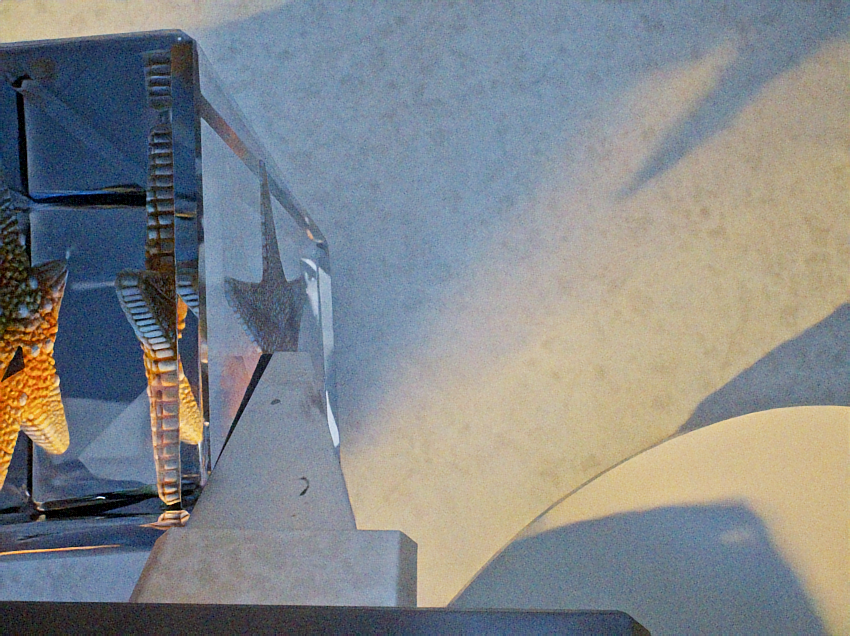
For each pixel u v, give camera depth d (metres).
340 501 0.069
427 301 0.191
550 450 0.185
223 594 0.054
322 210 0.195
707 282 0.190
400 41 0.201
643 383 0.186
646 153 0.195
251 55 0.202
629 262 0.191
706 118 0.196
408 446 0.186
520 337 0.189
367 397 0.188
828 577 0.165
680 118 0.196
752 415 0.154
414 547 0.060
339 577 0.056
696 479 0.162
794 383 0.185
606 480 0.165
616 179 0.194
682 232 0.192
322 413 0.085
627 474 0.164
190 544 0.058
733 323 0.188
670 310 0.189
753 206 0.192
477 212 0.194
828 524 0.160
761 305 0.188
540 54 0.200
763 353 0.187
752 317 0.188
